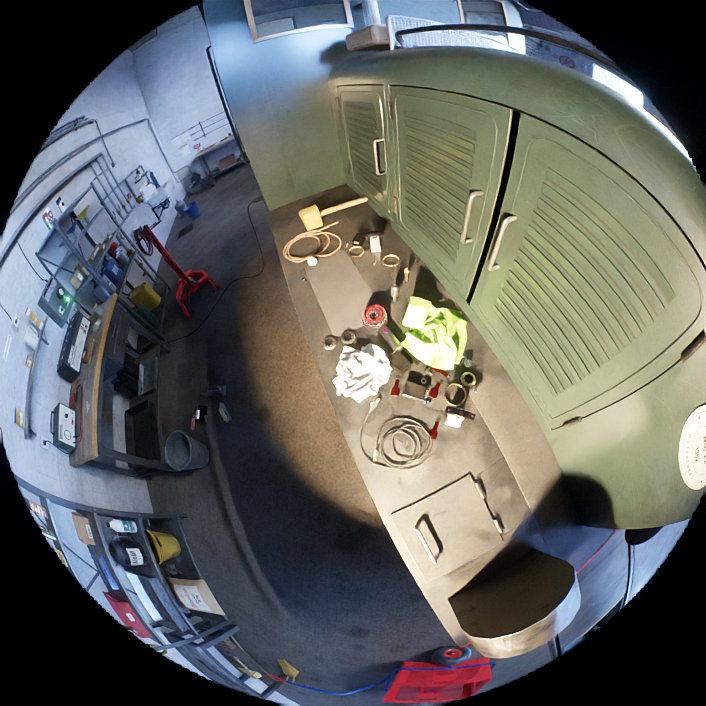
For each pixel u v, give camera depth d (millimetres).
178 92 2147
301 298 911
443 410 657
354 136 892
